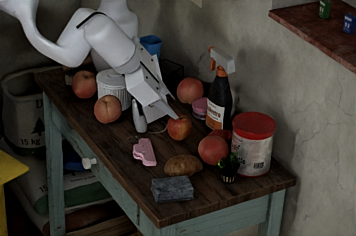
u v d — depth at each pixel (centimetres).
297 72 205.2
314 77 199.3
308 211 214.1
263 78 219.6
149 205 199.2
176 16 255.6
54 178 270.7
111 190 223.9
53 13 321.1
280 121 216.9
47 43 179.0
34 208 293.6
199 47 247.0
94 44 176.7
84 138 226.7
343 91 190.5
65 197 295.0
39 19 319.2
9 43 317.5
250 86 226.3
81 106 238.5
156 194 199.1
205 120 231.4
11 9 182.2
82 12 182.2
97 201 299.2
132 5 281.7
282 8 209.9
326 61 193.8
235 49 229.0
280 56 210.3
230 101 222.9
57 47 179.0
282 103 214.2
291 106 210.8
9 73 324.0
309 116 204.7
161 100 191.2
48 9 319.1
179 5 252.3
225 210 209.7
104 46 176.9
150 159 213.8
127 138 224.8
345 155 195.0
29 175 302.8
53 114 256.2
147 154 215.6
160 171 211.9
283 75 211.0
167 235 201.5
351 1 214.3
